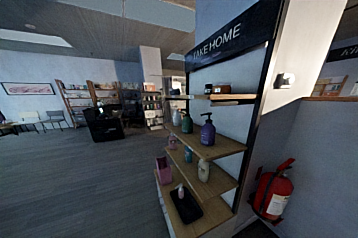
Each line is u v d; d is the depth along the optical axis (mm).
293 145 712
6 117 3407
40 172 1674
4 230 951
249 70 444
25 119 3585
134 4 1543
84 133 3401
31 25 1973
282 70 489
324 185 620
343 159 546
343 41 2645
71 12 1687
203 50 626
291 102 608
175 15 1764
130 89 4169
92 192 1317
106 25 2008
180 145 1029
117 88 4217
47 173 1650
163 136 3084
